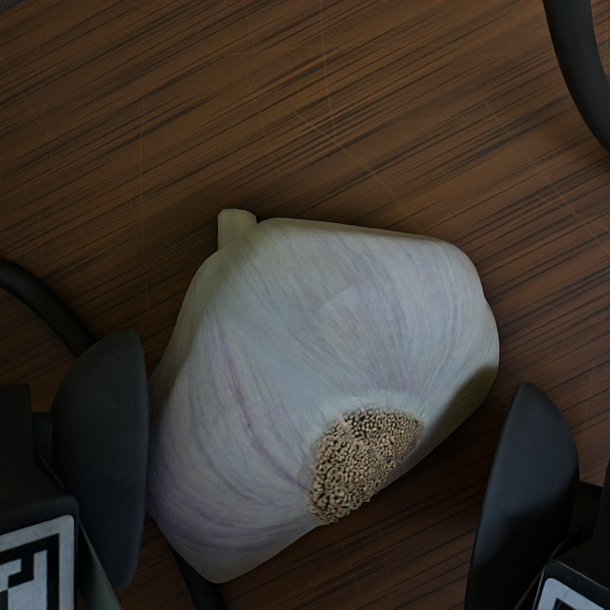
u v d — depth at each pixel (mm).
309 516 171
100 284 229
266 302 170
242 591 209
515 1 226
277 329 169
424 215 219
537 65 222
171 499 164
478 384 187
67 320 223
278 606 208
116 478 157
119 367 166
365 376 170
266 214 225
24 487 143
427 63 226
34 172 237
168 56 237
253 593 209
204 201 228
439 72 225
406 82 226
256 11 236
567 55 161
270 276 172
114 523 156
